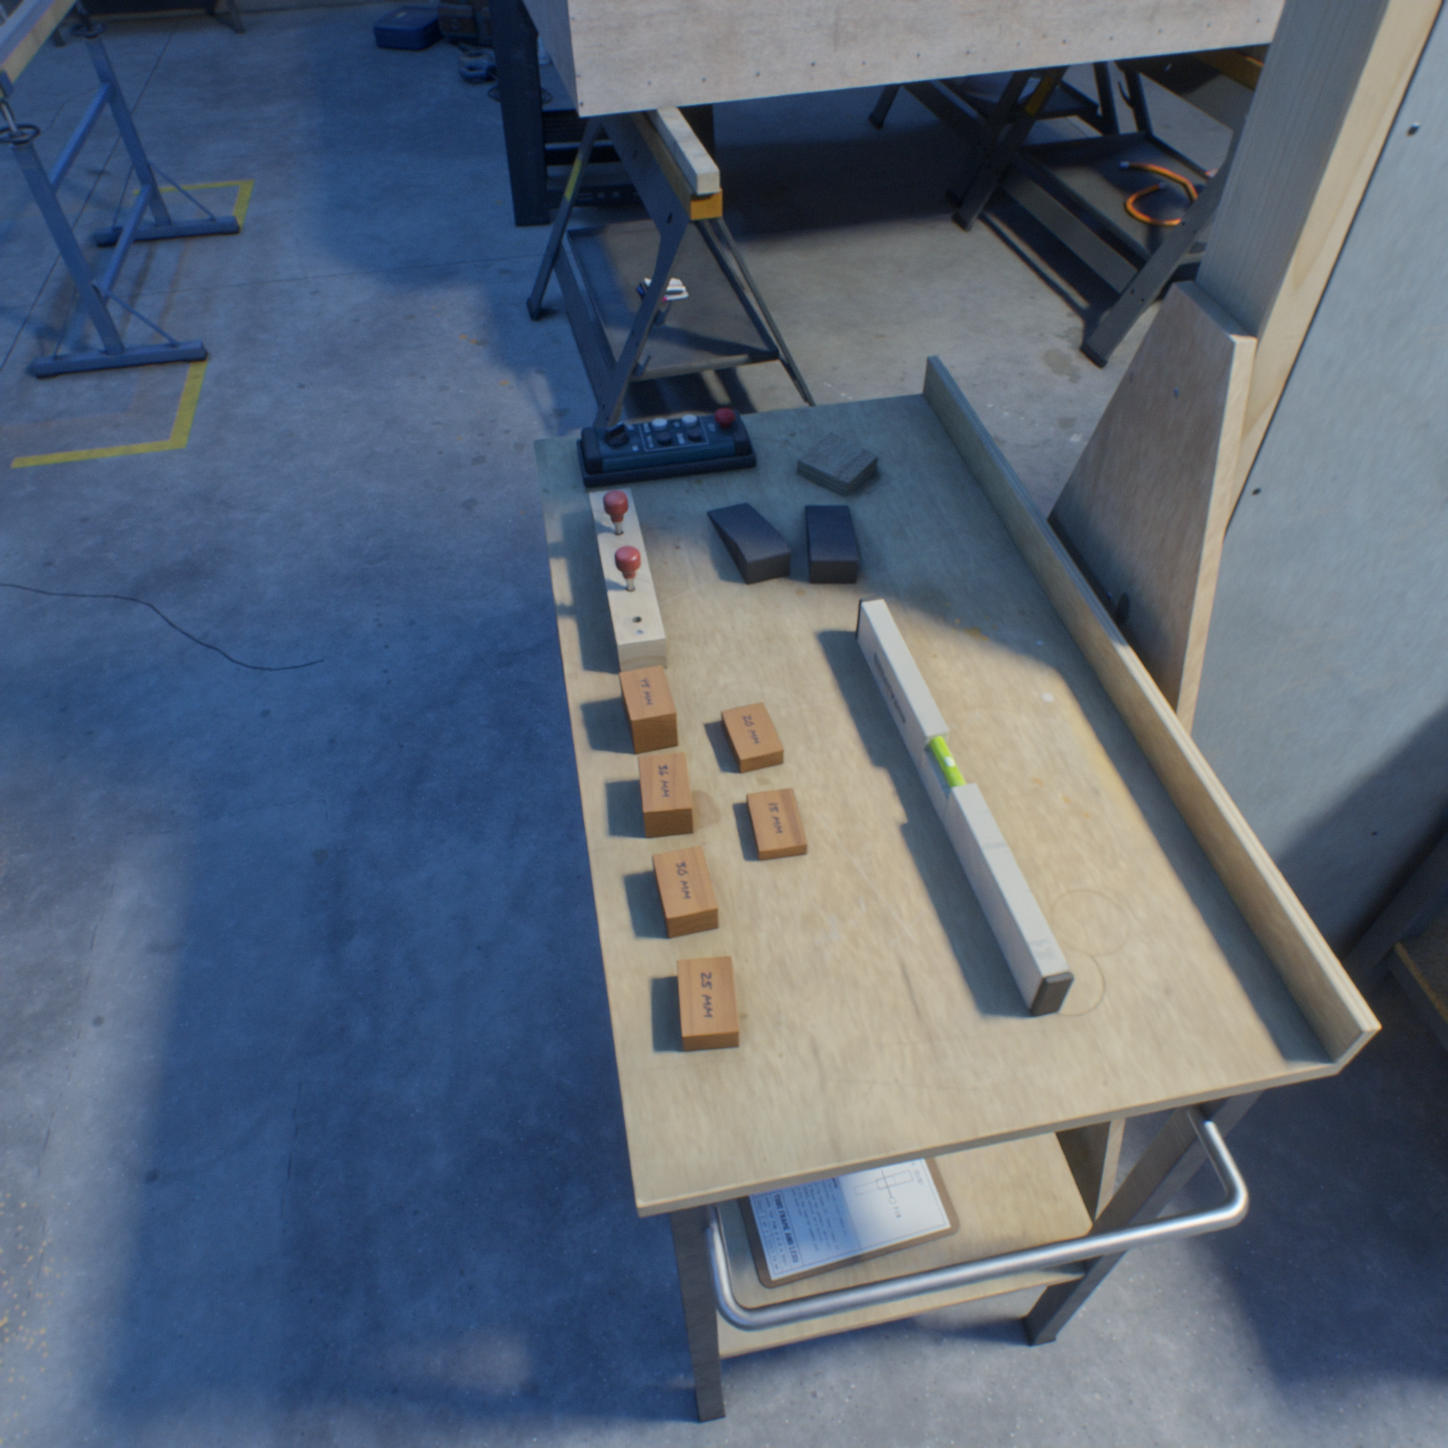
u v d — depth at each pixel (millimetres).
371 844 1922
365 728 2114
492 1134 1565
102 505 2631
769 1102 730
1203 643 925
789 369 2607
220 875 1882
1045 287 3323
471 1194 1508
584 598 1087
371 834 1937
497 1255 1453
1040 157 3443
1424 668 1148
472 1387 1349
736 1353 1113
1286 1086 1594
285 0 5522
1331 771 1263
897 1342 1375
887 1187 1210
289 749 2079
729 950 810
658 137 2395
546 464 1248
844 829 885
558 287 3377
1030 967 753
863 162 4025
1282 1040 754
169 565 2469
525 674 2208
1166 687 966
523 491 2642
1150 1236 794
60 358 3035
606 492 1141
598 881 854
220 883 1871
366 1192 1512
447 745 2080
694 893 809
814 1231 1180
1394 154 714
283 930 1804
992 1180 1217
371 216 3767
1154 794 904
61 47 5159
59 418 2904
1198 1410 1319
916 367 3011
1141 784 912
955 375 2978
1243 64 2713
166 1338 1392
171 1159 1548
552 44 2569
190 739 2101
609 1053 1646
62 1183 1527
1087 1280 1165
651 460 1211
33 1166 1544
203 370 3065
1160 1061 745
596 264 2975
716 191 2175
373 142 4247
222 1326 1400
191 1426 1325
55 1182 1529
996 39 2465
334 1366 1367
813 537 1100
